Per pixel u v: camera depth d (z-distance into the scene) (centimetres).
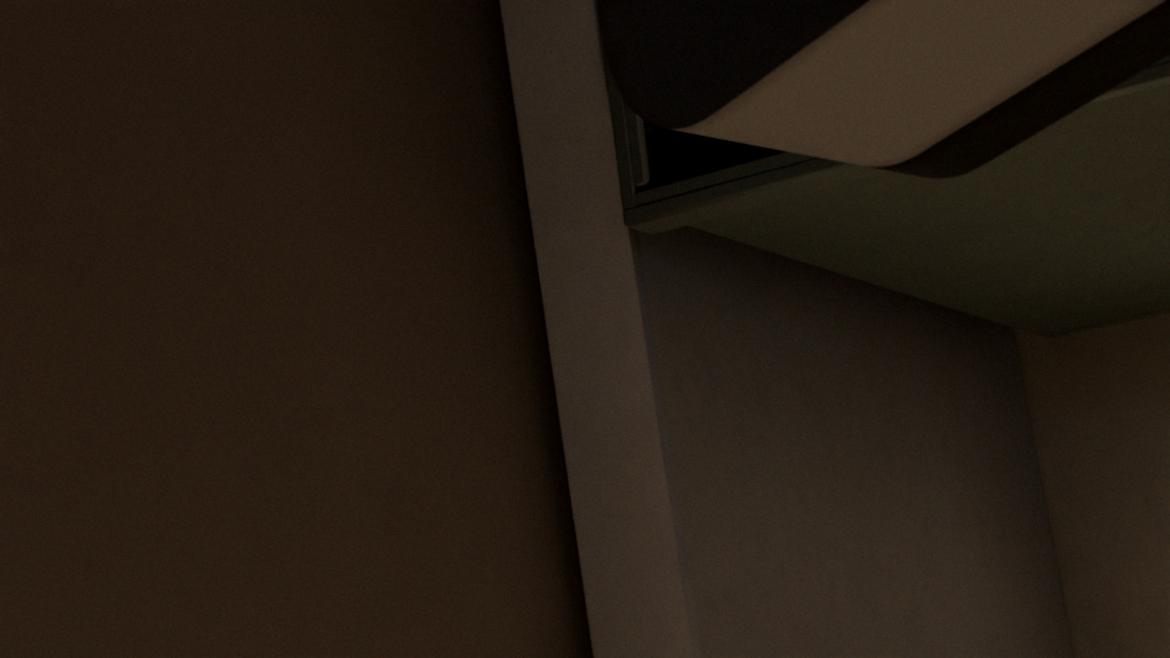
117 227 33.3
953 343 49.4
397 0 40.0
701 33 5.7
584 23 41.1
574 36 41.1
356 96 38.5
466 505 38.3
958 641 46.4
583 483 40.1
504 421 39.7
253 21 36.8
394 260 38.3
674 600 39.1
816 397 44.0
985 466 49.2
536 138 41.3
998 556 48.7
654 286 40.3
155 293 33.6
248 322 35.1
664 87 5.9
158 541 32.6
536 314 41.2
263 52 36.8
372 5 39.4
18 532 30.6
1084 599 50.7
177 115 34.9
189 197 34.7
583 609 40.3
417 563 37.0
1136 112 37.1
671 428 39.7
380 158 38.6
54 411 31.6
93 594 31.4
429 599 37.0
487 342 39.8
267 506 34.5
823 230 41.4
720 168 38.4
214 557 33.4
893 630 44.3
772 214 40.2
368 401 36.9
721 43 5.7
